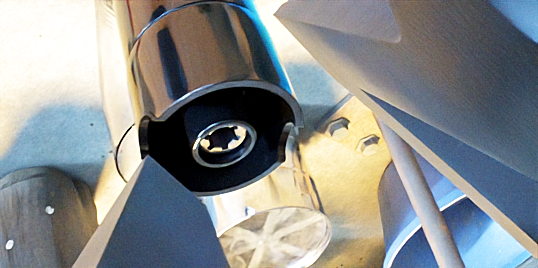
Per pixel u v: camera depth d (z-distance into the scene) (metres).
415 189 0.596
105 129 0.581
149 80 0.246
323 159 0.686
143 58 0.252
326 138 0.666
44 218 0.553
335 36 0.064
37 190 0.567
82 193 0.602
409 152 0.615
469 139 0.050
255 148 0.277
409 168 0.606
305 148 0.668
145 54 0.251
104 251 0.076
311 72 0.601
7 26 0.487
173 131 0.282
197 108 0.251
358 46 0.058
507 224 0.071
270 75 0.243
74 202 0.582
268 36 0.262
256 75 0.239
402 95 0.060
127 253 0.079
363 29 0.053
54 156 0.586
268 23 0.552
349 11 0.061
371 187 0.741
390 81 0.059
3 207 0.563
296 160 0.591
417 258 0.774
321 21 0.068
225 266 0.096
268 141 0.275
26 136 0.562
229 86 0.236
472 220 0.794
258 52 0.247
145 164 0.098
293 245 0.638
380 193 0.730
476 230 0.790
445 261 0.560
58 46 0.512
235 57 0.241
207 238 0.097
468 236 0.791
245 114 0.251
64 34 0.506
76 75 0.535
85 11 0.498
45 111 0.550
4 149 0.565
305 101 0.624
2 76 0.515
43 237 0.545
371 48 0.054
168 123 0.283
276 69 0.249
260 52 0.248
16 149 0.569
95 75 0.540
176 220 0.094
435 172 0.668
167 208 0.094
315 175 0.700
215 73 0.236
